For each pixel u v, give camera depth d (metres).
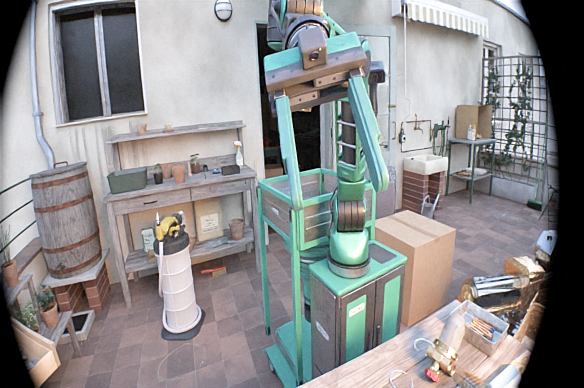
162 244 1.768
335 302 0.928
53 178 1.850
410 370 0.640
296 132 8.403
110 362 1.707
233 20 2.701
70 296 2.152
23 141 2.130
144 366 1.687
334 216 0.978
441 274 1.900
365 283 0.968
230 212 3.026
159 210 2.733
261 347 1.813
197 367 1.681
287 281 2.521
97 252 2.219
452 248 1.908
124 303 2.342
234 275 2.687
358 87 0.294
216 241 2.666
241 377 1.598
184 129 2.665
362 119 0.274
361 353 1.018
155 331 2.002
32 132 2.156
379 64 1.086
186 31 2.551
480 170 4.227
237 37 2.745
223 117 2.827
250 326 2.009
